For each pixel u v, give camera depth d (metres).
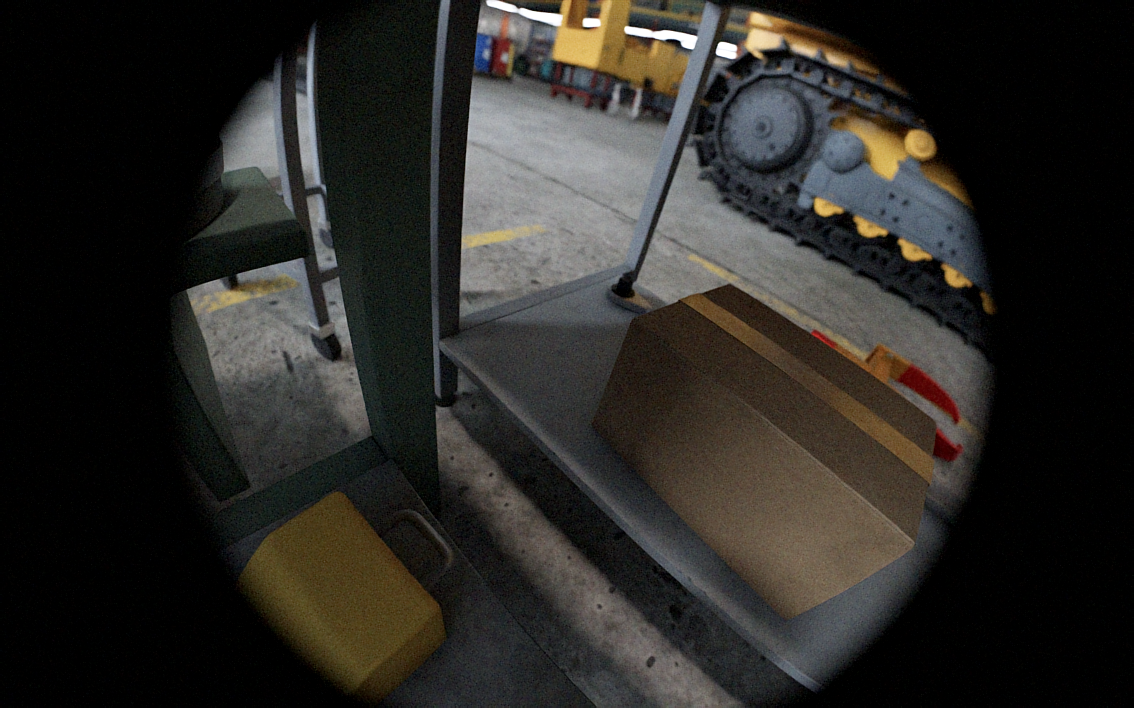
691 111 0.763
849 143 1.924
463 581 0.323
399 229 0.261
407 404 0.373
